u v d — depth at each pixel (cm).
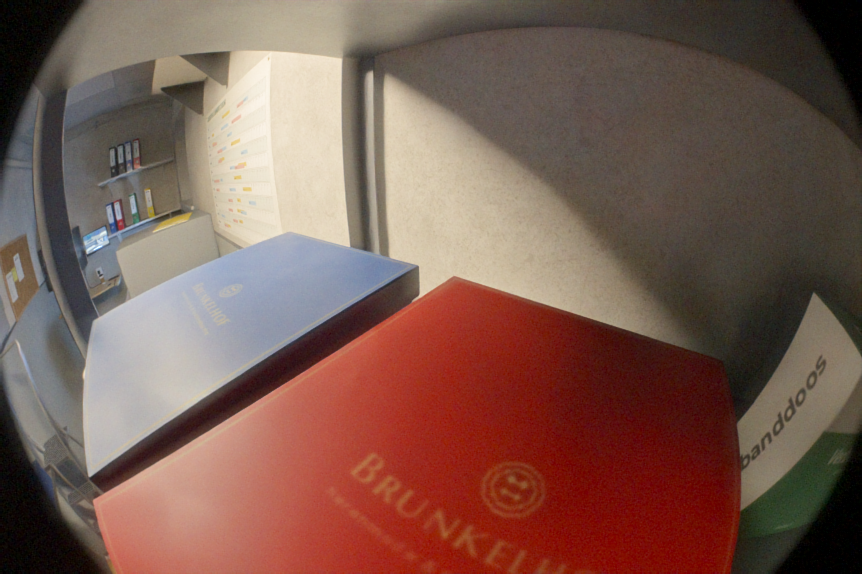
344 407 8.7
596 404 8.6
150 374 8.0
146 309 12.7
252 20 13.6
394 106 34.8
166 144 183.6
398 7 17.3
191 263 113.6
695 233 20.3
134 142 134.6
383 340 12.3
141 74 86.0
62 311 7.4
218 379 8.9
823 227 7.7
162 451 5.7
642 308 26.5
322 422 8.1
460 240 37.4
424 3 16.8
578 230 28.2
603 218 26.1
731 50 8.2
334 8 15.8
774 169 11.6
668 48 14.3
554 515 5.1
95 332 8.9
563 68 21.9
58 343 64.0
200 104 86.2
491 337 12.5
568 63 21.3
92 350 7.4
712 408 6.9
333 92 39.9
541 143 26.8
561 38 20.3
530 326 13.2
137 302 13.3
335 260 20.5
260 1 11.1
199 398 7.8
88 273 126.1
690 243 21.0
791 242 12.1
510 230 32.9
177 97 73.5
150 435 5.4
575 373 10.2
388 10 17.8
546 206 29.3
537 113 25.6
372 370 10.5
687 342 23.8
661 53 15.1
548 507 5.4
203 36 12.3
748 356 18.4
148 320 11.6
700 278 21.2
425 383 10.0
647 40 15.3
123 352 8.5
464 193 34.4
